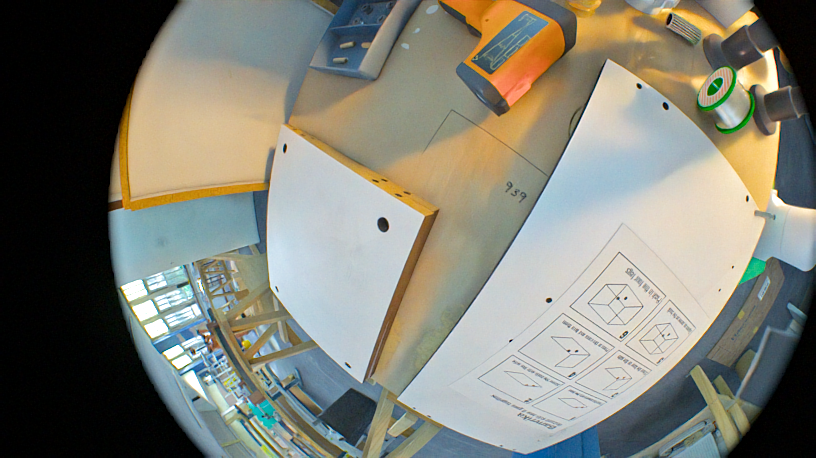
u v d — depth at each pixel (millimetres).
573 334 173
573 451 497
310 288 258
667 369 140
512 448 234
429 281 230
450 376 228
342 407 1125
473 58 130
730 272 106
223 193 217
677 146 120
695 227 123
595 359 169
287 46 204
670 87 122
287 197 243
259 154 275
